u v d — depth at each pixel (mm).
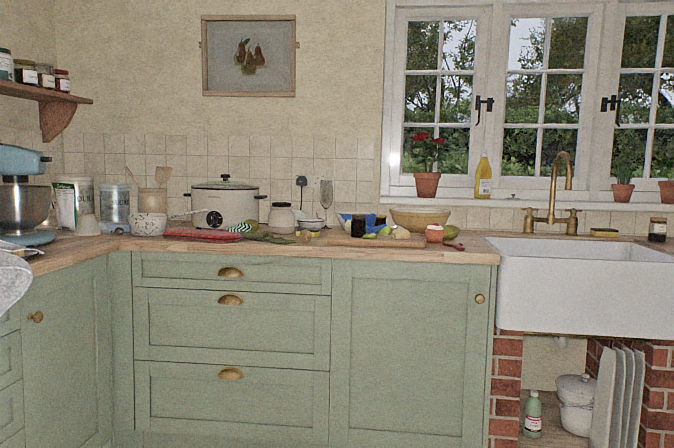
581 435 1984
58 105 2335
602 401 1842
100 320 1847
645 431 1825
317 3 2305
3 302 1317
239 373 1926
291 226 2086
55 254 1570
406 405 1886
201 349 1939
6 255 1404
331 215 2403
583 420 1966
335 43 2317
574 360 2372
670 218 2244
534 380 2403
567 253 2169
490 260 1743
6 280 1326
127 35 2416
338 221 2403
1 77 1942
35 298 1510
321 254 1804
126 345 1970
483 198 2378
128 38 2417
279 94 2352
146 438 2080
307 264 1855
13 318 1427
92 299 1806
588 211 2277
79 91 2473
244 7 2342
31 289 1492
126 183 2493
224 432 1970
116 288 1947
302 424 1940
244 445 2038
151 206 2265
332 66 2331
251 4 2337
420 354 1858
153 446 2081
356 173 2367
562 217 2291
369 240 1826
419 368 1864
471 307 1809
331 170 2378
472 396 1847
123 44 2423
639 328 1728
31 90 1998
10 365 1431
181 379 1971
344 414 1908
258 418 1956
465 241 1996
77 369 1738
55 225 2162
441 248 1820
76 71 2463
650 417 1808
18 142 2218
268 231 2050
